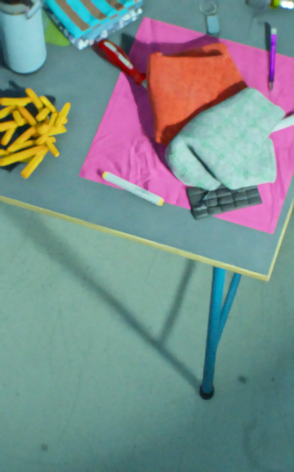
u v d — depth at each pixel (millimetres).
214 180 2422
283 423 3036
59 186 2444
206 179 2422
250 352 3112
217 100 2494
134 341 3126
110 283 3192
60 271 3207
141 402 3060
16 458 3003
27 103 2523
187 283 3191
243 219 2411
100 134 2492
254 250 2385
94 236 3248
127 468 2992
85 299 3174
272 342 3123
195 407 3054
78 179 2451
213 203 2418
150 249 3231
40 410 3053
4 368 3098
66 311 3161
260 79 2543
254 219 2411
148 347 3119
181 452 3007
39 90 2536
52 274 3204
